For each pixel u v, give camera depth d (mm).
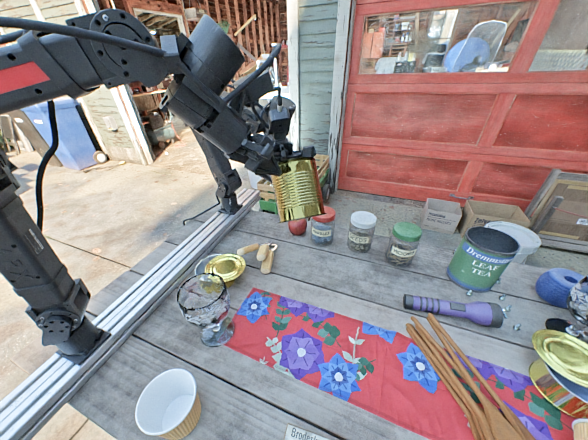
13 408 405
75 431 1059
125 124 3427
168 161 3890
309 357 493
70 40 238
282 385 454
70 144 3489
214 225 829
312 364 482
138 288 619
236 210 894
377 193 2676
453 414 407
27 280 358
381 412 413
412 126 2198
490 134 2003
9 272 342
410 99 2091
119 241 2184
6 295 1713
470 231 616
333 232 838
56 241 2222
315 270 693
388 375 459
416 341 503
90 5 2716
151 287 611
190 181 3212
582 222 1813
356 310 580
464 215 2055
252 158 361
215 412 423
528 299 590
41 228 381
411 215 2342
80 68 252
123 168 3712
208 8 5150
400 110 2165
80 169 3685
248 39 6620
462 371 425
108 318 542
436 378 453
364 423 403
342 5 1811
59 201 2883
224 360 496
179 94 287
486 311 511
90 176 3497
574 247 1808
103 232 2311
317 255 745
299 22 1997
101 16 233
